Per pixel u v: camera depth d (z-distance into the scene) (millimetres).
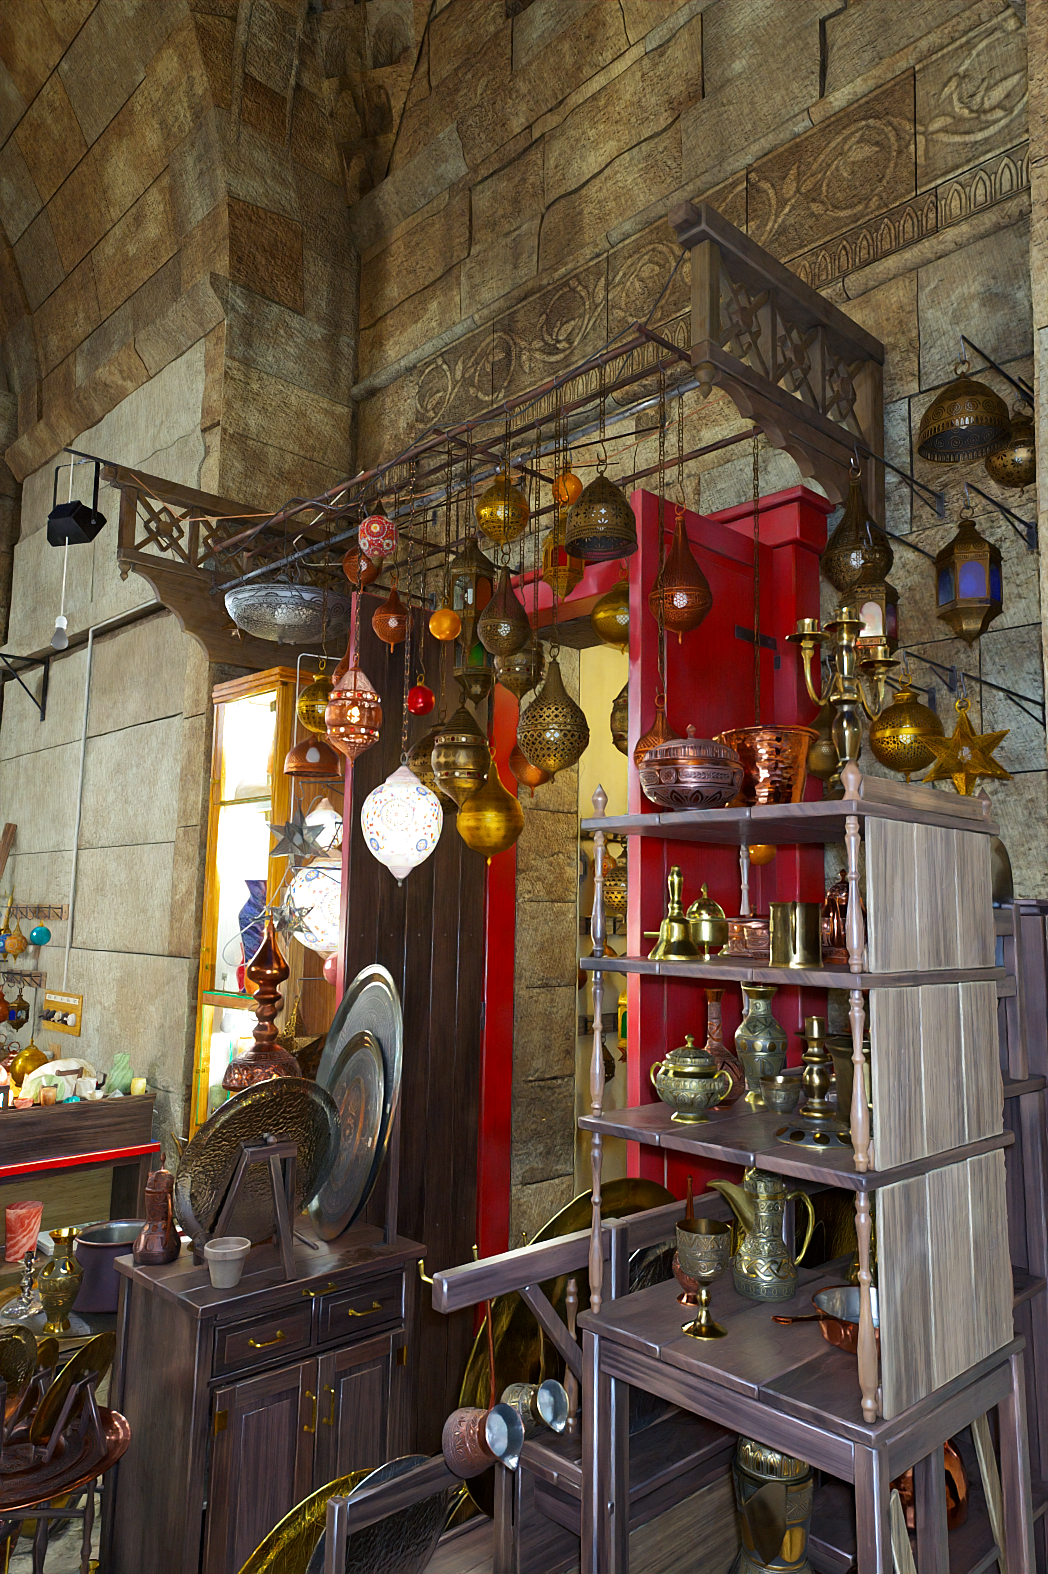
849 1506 1787
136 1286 2856
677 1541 1953
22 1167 4024
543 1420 1513
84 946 5278
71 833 5560
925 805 1420
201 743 4597
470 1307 3747
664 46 3989
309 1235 3113
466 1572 1726
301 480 5026
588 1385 1485
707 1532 2013
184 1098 4384
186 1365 2623
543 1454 1659
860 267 3243
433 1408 3603
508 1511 1681
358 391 5214
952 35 3096
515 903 4073
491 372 4497
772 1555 1387
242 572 4635
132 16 5054
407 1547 1603
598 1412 1474
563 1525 1637
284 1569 1581
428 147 4882
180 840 4641
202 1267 2831
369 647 3663
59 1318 2933
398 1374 2937
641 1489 1610
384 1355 2920
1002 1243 1452
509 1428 1492
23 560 6537
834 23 3460
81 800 5527
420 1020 3690
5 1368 2469
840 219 3313
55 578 6114
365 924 3559
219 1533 2552
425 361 4856
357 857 3558
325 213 5254
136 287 5632
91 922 5241
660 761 1547
